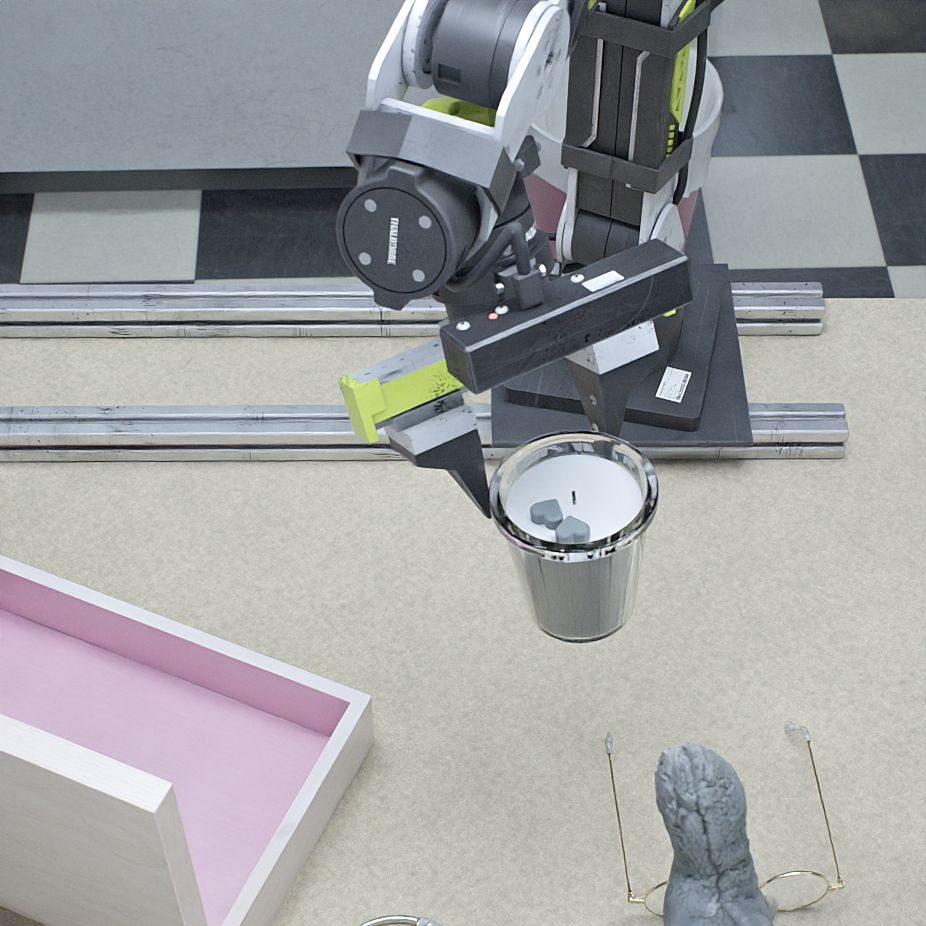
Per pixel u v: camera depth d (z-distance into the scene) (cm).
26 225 268.5
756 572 135.0
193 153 260.3
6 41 245.5
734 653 130.4
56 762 94.8
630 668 129.6
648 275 92.7
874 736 126.2
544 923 117.2
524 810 122.3
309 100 254.3
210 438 139.4
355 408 98.8
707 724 126.7
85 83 250.9
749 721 126.9
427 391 99.8
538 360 91.8
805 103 287.3
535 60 91.3
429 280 91.8
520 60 90.5
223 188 273.6
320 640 130.9
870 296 260.3
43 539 136.5
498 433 138.5
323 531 137.2
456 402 100.6
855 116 285.4
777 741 125.9
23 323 148.9
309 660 129.8
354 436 139.4
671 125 123.2
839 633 131.6
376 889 118.6
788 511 138.6
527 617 132.3
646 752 125.2
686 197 244.7
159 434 139.1
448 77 93.4
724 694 128.2
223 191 273.5
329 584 134.1
